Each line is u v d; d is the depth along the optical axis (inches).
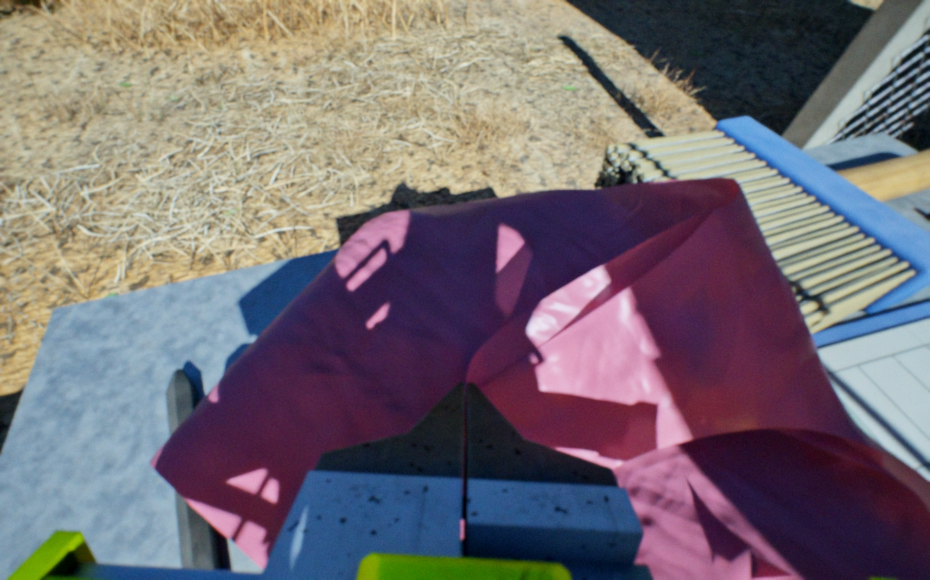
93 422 7.03
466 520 3.58
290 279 9.12
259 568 5.78
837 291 7.15
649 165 9.48
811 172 9.36
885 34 37.40
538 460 3.99
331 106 76.33
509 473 3.82
